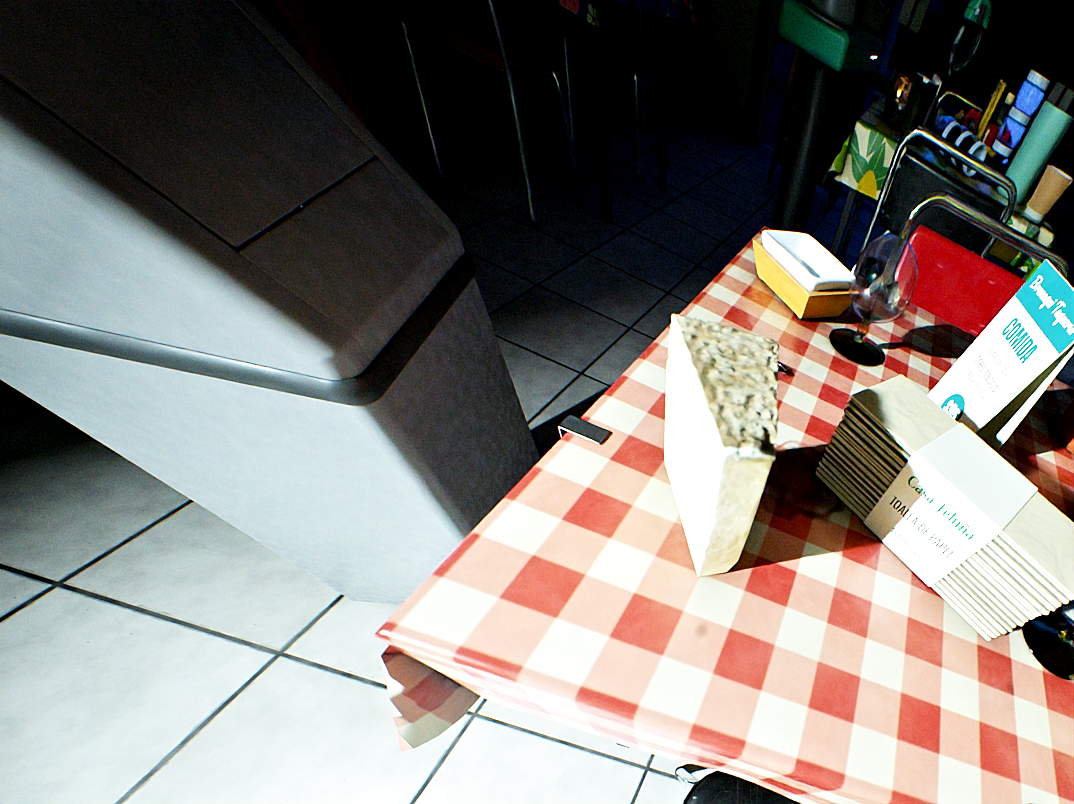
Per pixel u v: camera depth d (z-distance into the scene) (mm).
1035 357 363
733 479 186
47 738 626
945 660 309
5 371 380
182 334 352
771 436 184
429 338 498
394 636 205
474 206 1635
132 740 653
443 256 505
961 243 1165
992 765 277
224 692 714
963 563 306
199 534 814
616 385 341
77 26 280
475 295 581
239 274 329
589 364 1403
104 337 350
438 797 736
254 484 520
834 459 339
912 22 3700
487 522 248
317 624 804
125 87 294
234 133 344
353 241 410
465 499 616
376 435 455
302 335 362
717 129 3068
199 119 326
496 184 1762
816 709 256
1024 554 267
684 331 197
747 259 531
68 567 729
